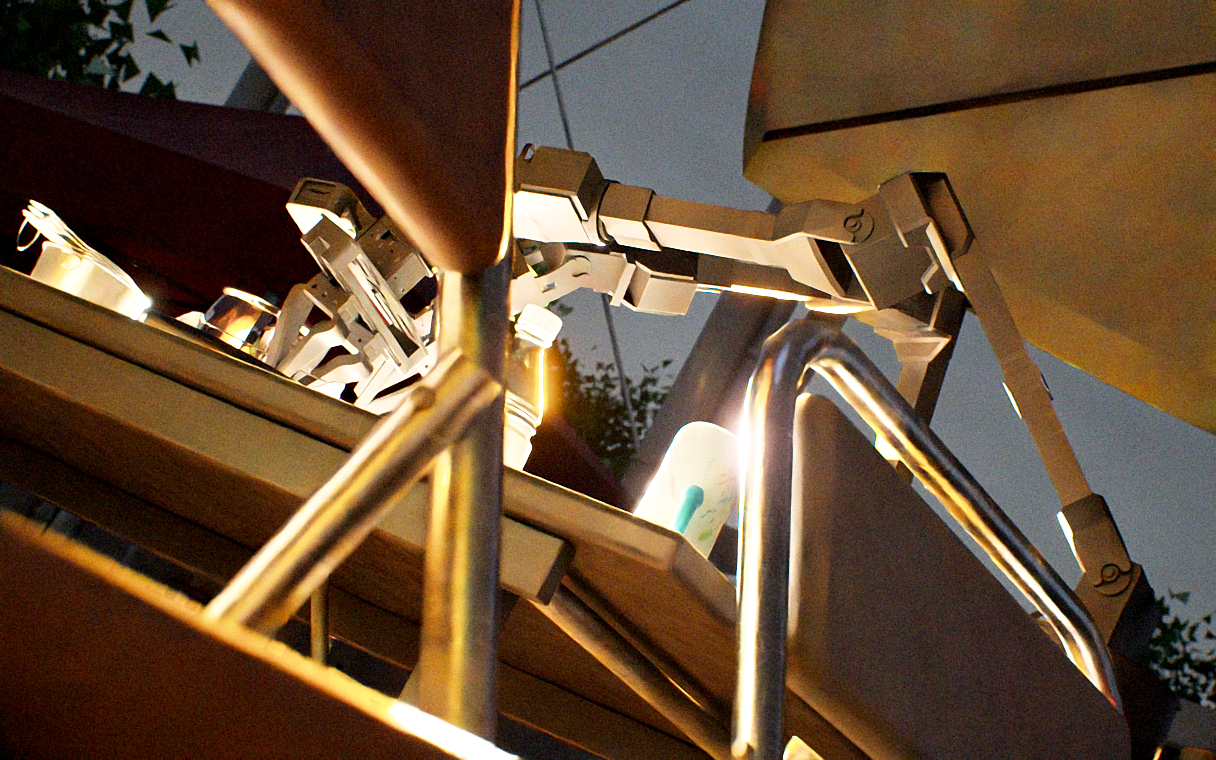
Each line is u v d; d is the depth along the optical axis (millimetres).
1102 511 1653
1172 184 5192
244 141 9514
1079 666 1497
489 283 802
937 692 1230
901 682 1194
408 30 728
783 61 5184
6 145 8538
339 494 758
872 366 1265
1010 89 5224
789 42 5076
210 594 11020
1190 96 5014
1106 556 1632
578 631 1648
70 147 8399
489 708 752
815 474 1169
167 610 331
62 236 1887
